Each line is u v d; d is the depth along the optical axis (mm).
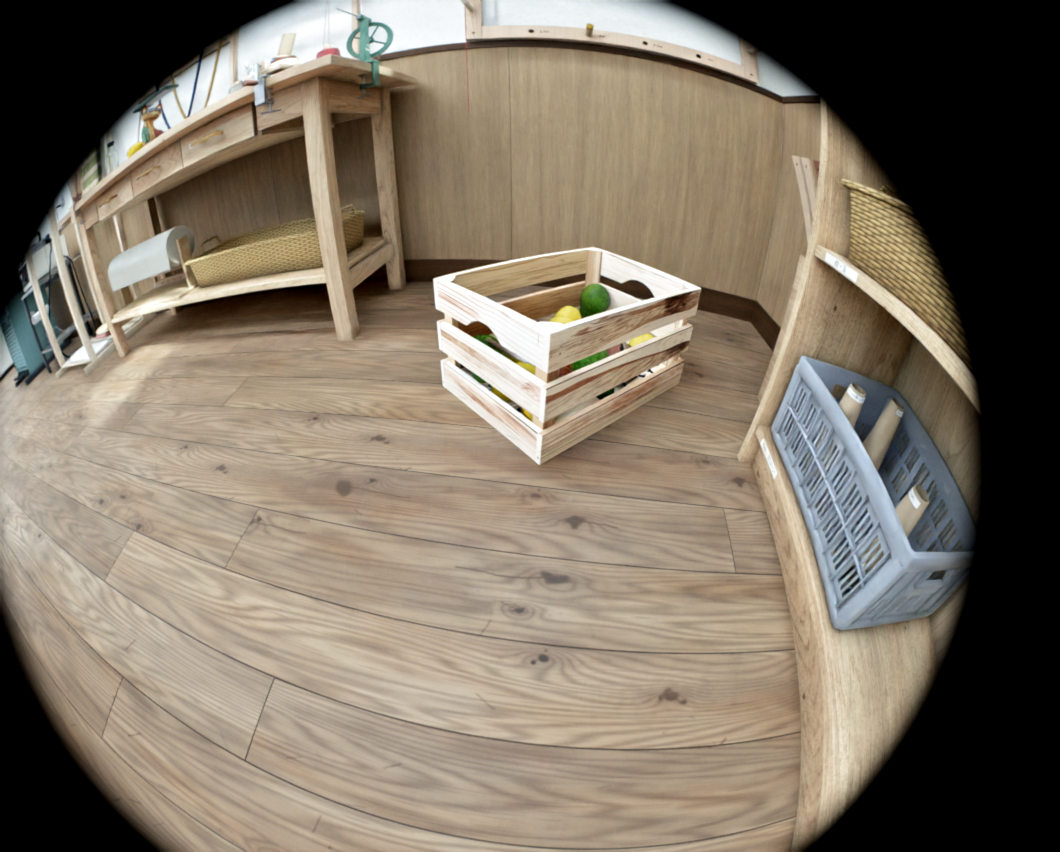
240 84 725
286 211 1254
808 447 486
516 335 609
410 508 660
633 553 584
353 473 719
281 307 1357
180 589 534
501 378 698
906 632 305
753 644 453
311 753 379
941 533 317
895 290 251
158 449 796
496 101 896
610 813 322
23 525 595
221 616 508
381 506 664
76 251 1344
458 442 769
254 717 404
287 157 1083
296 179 1153
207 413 885
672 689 429
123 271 1017
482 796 352
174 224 1284
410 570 578
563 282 1319
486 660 480
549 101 868
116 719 342
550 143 978
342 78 623
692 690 423
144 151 573
